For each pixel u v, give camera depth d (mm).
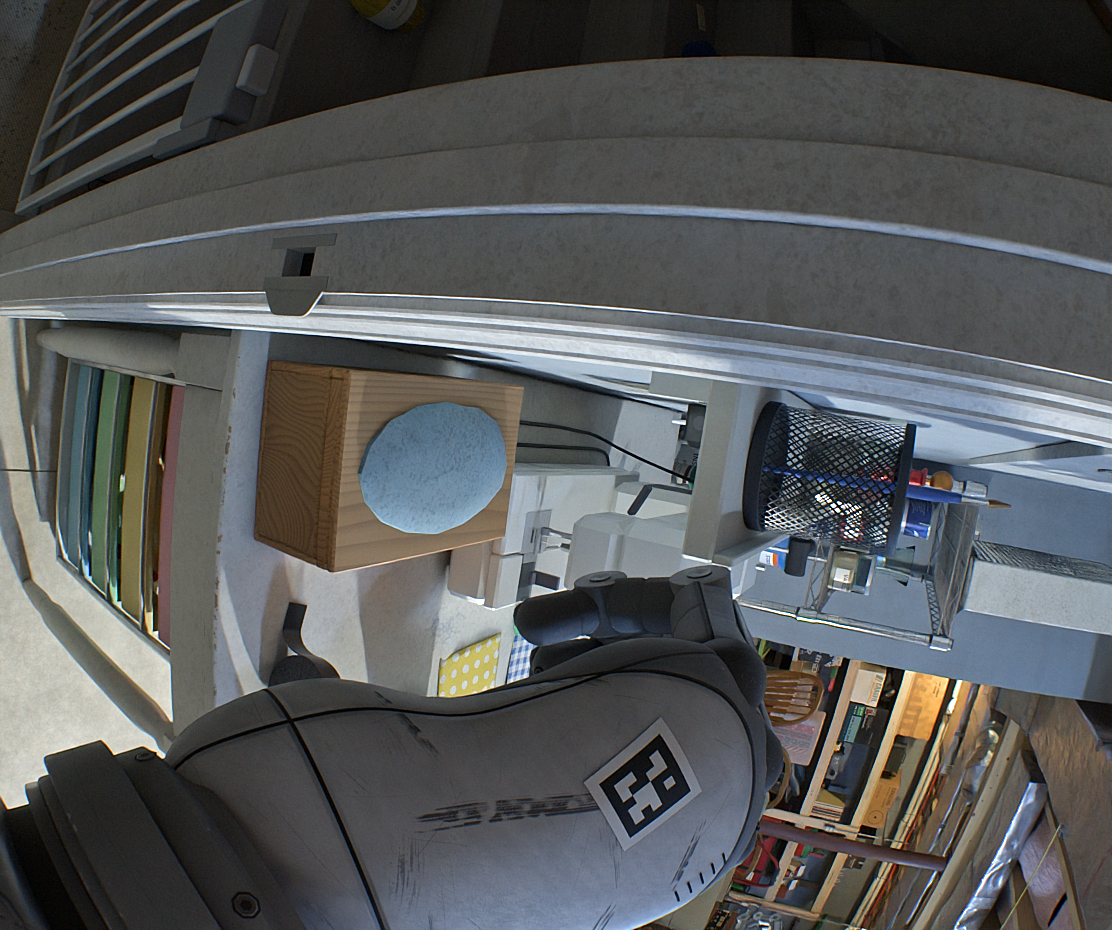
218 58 467
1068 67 1110
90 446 925
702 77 252
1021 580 1159
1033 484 1830
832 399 501
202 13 892
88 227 529
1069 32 976
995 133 192
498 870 92
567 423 1051
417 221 322
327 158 361
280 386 558
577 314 283
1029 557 1374
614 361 317
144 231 456
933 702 5157
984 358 202
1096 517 1692
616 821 101
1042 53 1117
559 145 272
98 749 78
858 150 211
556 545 833
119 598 896
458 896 89
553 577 775
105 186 552
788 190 224
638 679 113
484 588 811
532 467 888
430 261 317
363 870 83
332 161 358
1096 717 1592
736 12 1325
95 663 769
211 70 471
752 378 285
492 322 310
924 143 207
